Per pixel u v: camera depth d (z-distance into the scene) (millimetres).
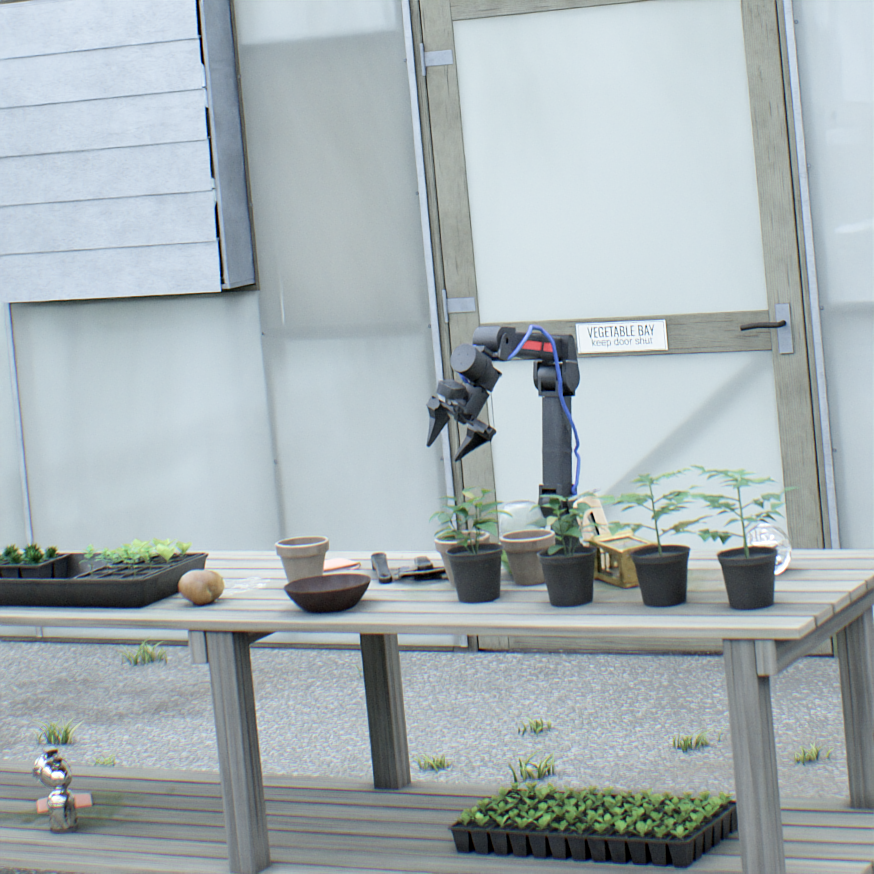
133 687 8131
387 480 8325
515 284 8107
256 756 5216
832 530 7658
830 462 7652
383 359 8312
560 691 7579
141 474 8747
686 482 7879
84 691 8132
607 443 7991
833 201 7620
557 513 5049
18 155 8720
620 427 7969
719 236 7798
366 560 5691
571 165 8004
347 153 8338
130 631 8798
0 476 9012
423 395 8253
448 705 7534
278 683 8014
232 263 8413
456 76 8162
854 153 7585
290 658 8358
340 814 5563
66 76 8613
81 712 7847
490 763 6848
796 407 7707
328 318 8395
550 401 5510
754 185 7741
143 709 7819
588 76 7966
